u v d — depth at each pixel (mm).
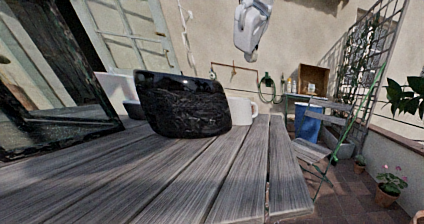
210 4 1735
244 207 141
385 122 3221
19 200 116
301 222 893
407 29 2363
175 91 225
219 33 1881
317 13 2002
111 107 246
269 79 2275
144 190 144
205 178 173
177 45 1849
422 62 2707
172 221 118
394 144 1251
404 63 2639
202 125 265
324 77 2310
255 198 154
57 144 186
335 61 2362
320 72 2355
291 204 154
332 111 2797
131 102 319
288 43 2099
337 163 1752
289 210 146
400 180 1062
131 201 130
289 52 2157
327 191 1215
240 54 2039
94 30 1571
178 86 225
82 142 213
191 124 253
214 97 271
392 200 1052
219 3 1747
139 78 212
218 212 132
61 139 190
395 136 1337
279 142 323
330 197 1149
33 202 116
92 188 138
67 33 195
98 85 228
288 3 1885
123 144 221
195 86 240
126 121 312
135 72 212
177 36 1808
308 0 1914
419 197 1008
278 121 522
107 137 234
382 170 1395
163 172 173
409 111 495
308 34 2099
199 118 257
